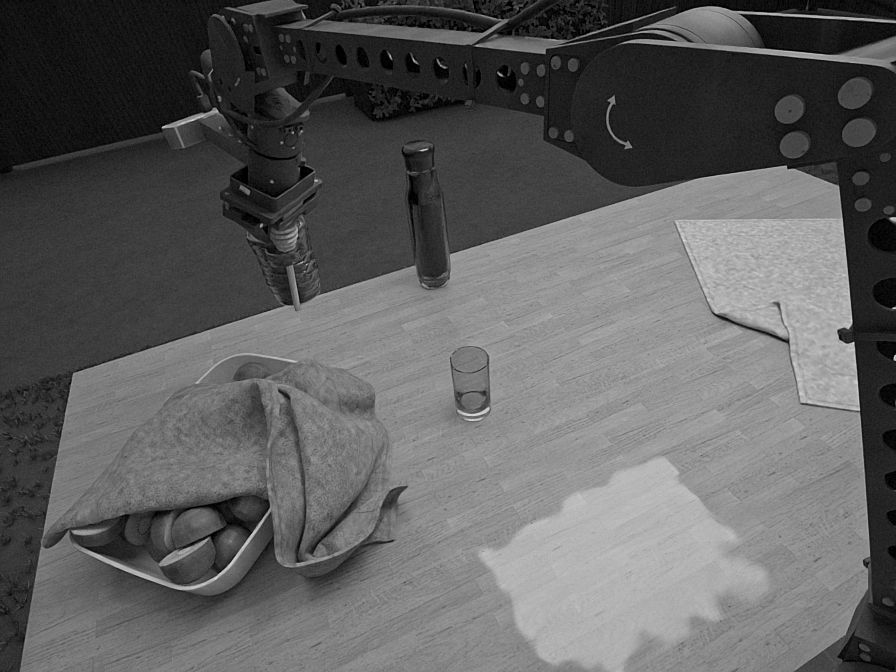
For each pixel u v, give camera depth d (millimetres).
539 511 624
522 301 946
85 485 709
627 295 934
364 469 641
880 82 161
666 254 1025
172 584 520
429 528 619
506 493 647
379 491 660
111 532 562
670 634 508
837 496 603
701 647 497
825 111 175
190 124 564
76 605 579
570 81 249
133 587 591
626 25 222
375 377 827
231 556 564
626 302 919
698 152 214
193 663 524
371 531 615
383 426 732
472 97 315
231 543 568
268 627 546
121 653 536
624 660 494
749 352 798
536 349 845
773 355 788
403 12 371
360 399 712
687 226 1093
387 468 686
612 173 248
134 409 817
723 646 495
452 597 555
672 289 936
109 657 533
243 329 954
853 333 231
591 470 662
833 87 170
